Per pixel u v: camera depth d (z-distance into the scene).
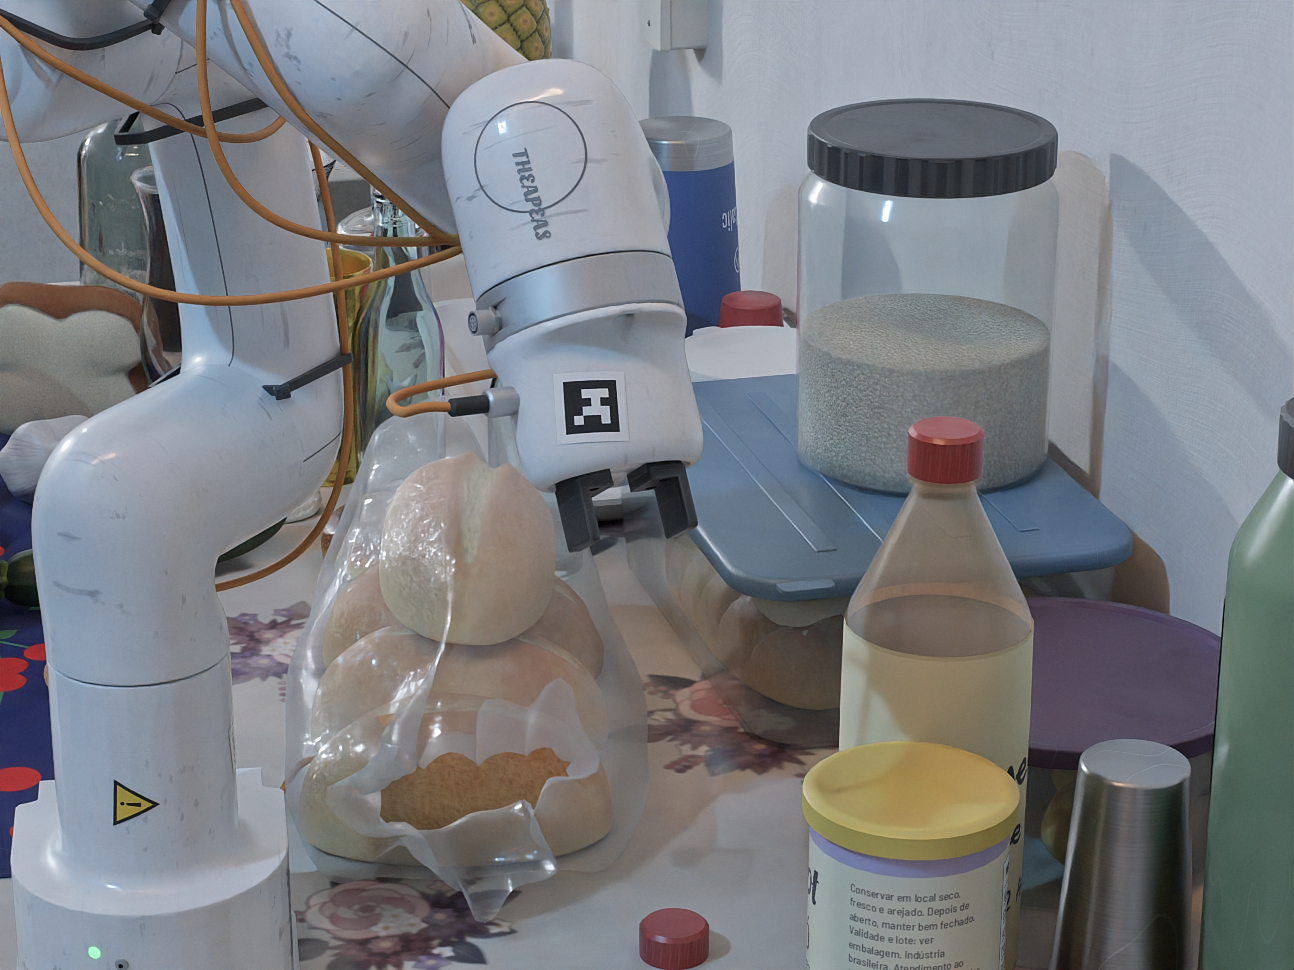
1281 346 1.534
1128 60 1.689
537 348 1.141
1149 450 1.707
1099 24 1.725
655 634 1.811
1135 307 1.709
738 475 1.754
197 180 1.375
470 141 1.155
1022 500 1.719
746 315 2.150
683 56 2.610
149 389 1.358
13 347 2.077
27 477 1.975
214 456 1.325
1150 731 1.477
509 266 1.145
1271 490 1.297
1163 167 1.655
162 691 1.325
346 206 3.154
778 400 1.876
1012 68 1.861
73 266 3.104
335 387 1.399
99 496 1.291
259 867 1.377
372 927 1.480
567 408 1.138
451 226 1.241
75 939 1.345
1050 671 1.542
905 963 1.278
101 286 2.067
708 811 1.597
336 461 2.031
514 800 1.523
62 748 1.348
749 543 1.657
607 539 1.951
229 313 1.389
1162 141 1.654
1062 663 1.551
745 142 2.446
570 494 1.149
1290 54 1.497
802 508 1.706
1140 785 1.379
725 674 1.758
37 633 1.805
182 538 1.307
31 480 1.975
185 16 1.194
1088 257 1.769
